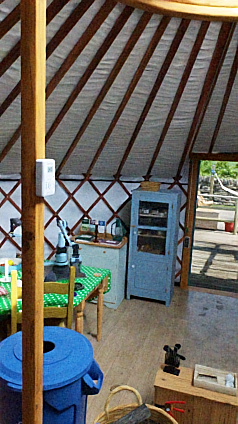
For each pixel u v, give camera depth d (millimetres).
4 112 2764
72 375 1774
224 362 3136
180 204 4374
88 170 4309
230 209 8364
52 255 4528
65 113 2916
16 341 2017
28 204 1034
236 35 2254
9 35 1939
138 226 4177
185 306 4273
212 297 4586
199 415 2133
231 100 3105
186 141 3604
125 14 1960
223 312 4154
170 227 4055
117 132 3447
